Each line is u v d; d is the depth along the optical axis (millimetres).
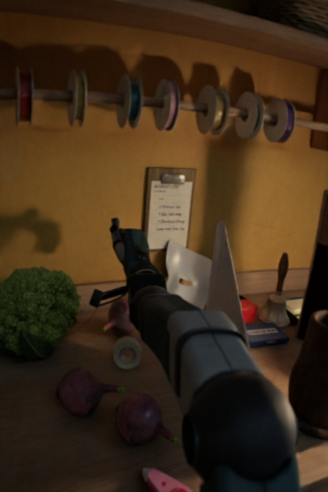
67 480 569
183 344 411
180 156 958
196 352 396
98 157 879
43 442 624
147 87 857
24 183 833
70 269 960
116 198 936
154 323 533
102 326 948
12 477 559
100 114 840
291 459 334
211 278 766
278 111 897
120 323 884
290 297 1158
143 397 626
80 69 783
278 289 1034
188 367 391
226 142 992
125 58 811
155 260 1047
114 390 694
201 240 1080
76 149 851
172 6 609
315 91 1032
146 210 971
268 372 864
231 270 732
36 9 654
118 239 804
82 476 579
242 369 383
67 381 653
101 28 765
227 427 322
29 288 753
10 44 709
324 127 968
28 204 856
